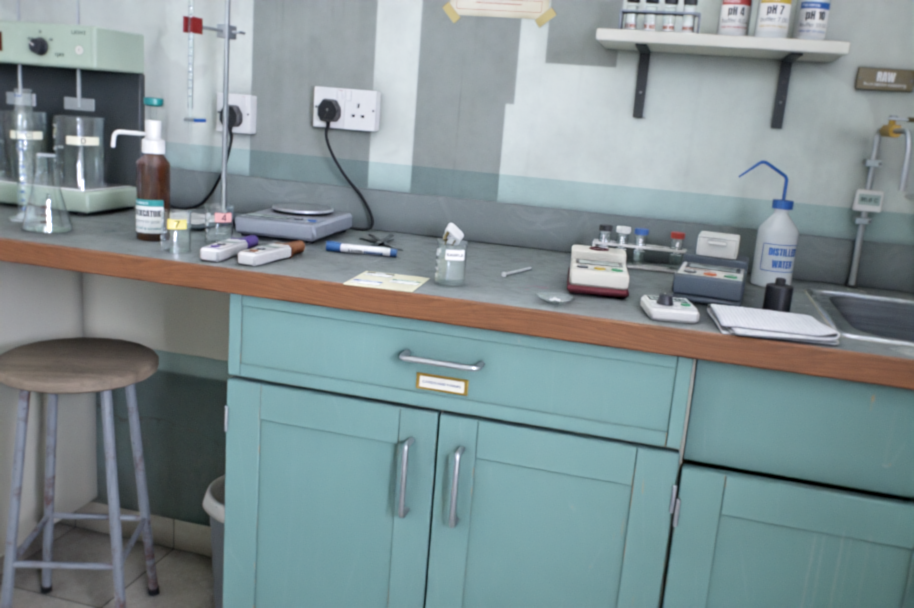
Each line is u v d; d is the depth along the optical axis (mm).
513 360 1302
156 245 1529
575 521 1325
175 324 2071
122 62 1830
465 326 1307
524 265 1626
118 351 1839
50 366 1709
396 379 1358
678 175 1755
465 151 1859
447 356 1328
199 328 2056
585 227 1805
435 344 1330
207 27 1755
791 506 1231
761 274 1596
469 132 1849
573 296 1377
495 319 1272
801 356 1170
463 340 1317
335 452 1411
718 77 1700
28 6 2069
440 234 1890
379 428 1377
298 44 1912
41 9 2062
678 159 1749
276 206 1787
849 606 1240
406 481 1382
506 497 1347
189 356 2136
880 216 1672
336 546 1444
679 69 1716
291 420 1416
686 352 1209
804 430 1228
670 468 1266
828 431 1220
